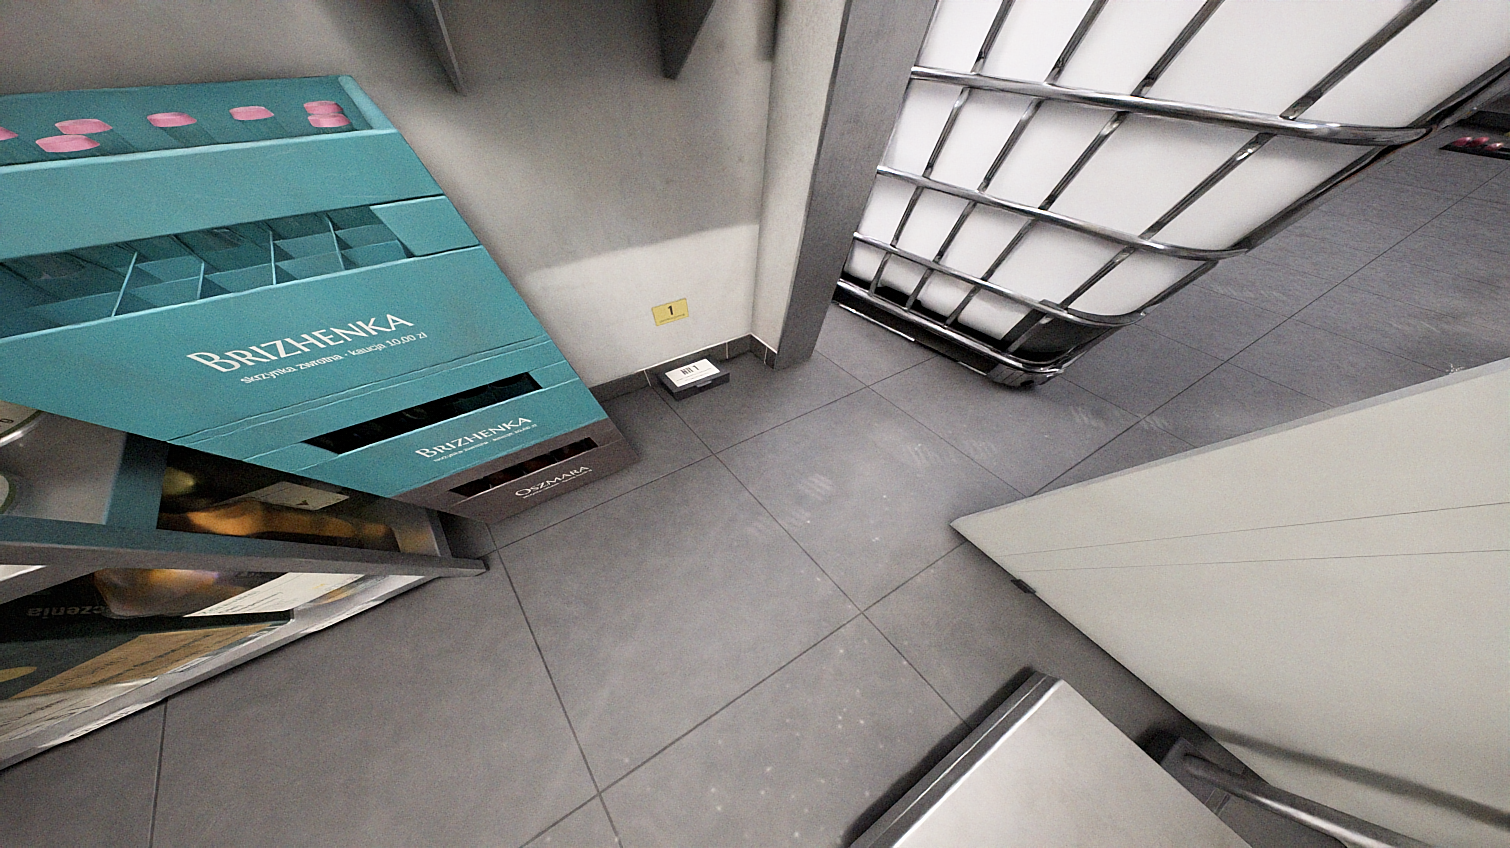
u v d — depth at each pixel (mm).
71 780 577
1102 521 540
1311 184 598
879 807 572
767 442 1009
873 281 1223
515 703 645
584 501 890
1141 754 552
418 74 407
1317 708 461
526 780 585
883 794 581
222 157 231
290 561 429
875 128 597
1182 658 574
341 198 272
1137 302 845
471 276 363
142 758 594
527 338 458
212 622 508
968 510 890
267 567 418
